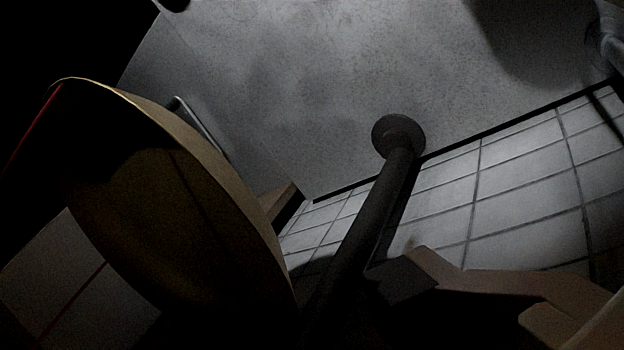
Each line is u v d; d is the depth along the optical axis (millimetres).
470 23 308
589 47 250
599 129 238
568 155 249
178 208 209
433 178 388
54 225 374
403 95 391
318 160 503
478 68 331
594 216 183
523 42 291
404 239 329
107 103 170
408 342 58
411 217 353
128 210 244
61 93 150
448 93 364
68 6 1251
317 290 264
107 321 385
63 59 1203
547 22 265
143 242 255
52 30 1176
